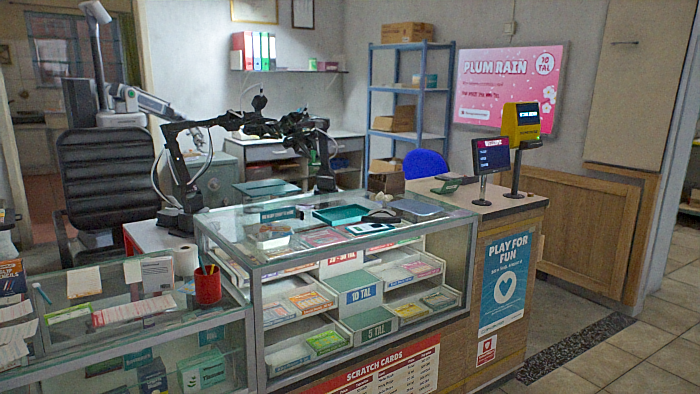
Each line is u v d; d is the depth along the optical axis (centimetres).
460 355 184.9
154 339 110.5
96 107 307.2
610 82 262.8
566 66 286.1
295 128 175.5
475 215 170.2
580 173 289.9
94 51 305.7
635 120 254.4
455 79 357.3
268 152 408.9
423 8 380.6
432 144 393.8
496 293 189.4
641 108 251.3
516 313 201.8
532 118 185.4
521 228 189.1
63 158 236.6
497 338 197.7
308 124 198.1
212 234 147.1
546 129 300.6
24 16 620.2
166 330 111.8
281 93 454.1
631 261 268.0
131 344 107.6
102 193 248.2
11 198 349.5
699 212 428.0
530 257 198.1
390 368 162.1
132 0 370.2
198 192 193.5
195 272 125.2
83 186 242.8
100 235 320.0
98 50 306.9
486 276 182.7
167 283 130.7
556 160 301.9
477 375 194.5
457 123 361.9
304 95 469.1
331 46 474.1
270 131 160.4
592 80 276.0
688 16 229.9
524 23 307.3
